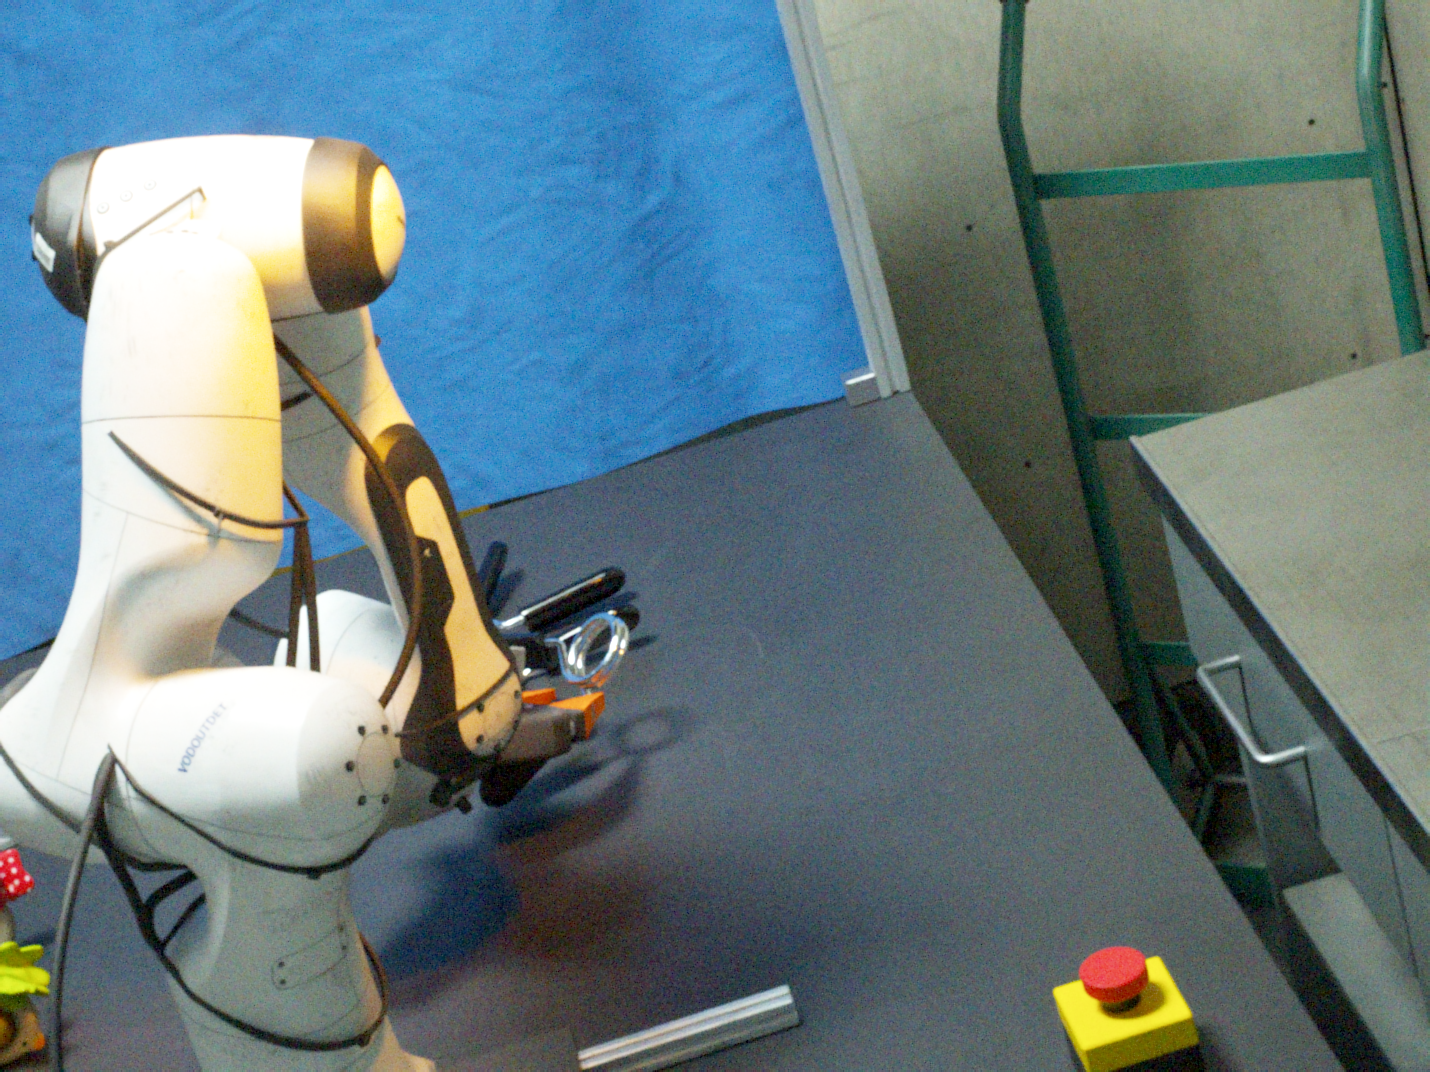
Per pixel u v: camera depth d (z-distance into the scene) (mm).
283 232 1749
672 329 2851
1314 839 2671
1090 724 2214
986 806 2150
